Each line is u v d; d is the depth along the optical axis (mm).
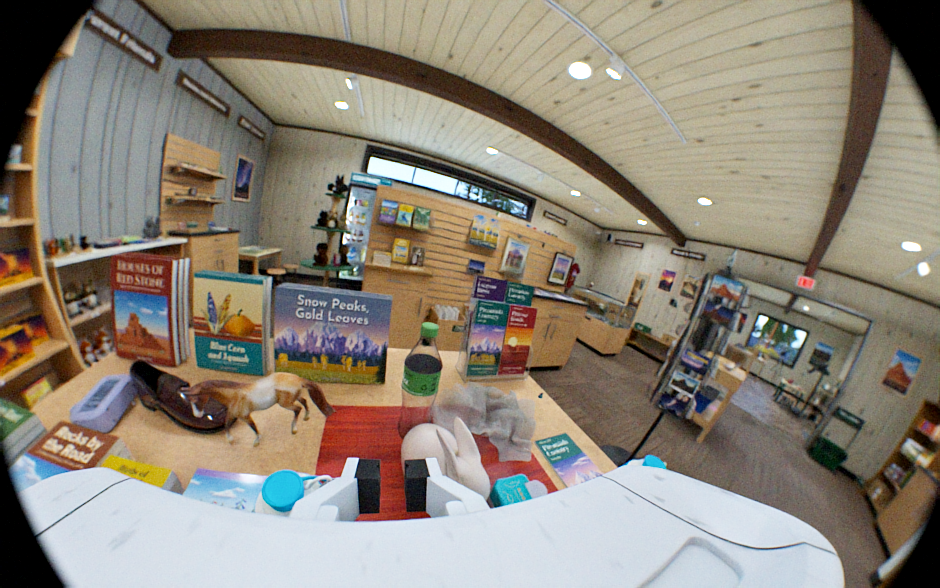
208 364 345
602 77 1102
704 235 3131
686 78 779
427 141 3092
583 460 432
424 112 2208
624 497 53
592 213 4813
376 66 1229
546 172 3336
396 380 575
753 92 569
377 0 703
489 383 677
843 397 1086
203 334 335
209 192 1591
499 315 666
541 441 474
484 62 1266
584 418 1832
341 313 473
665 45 643
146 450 141
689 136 1264
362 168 3337
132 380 171
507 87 1534
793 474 1039
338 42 1024
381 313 512
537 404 623
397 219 1759
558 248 2627
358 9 754
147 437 156
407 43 1113
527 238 2408
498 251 2338
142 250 897
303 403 349
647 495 52
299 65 1241
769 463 1256
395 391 533
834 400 1203
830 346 2880
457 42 1084
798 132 549
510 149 2844
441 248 2107
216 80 1022
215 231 1580
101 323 562
